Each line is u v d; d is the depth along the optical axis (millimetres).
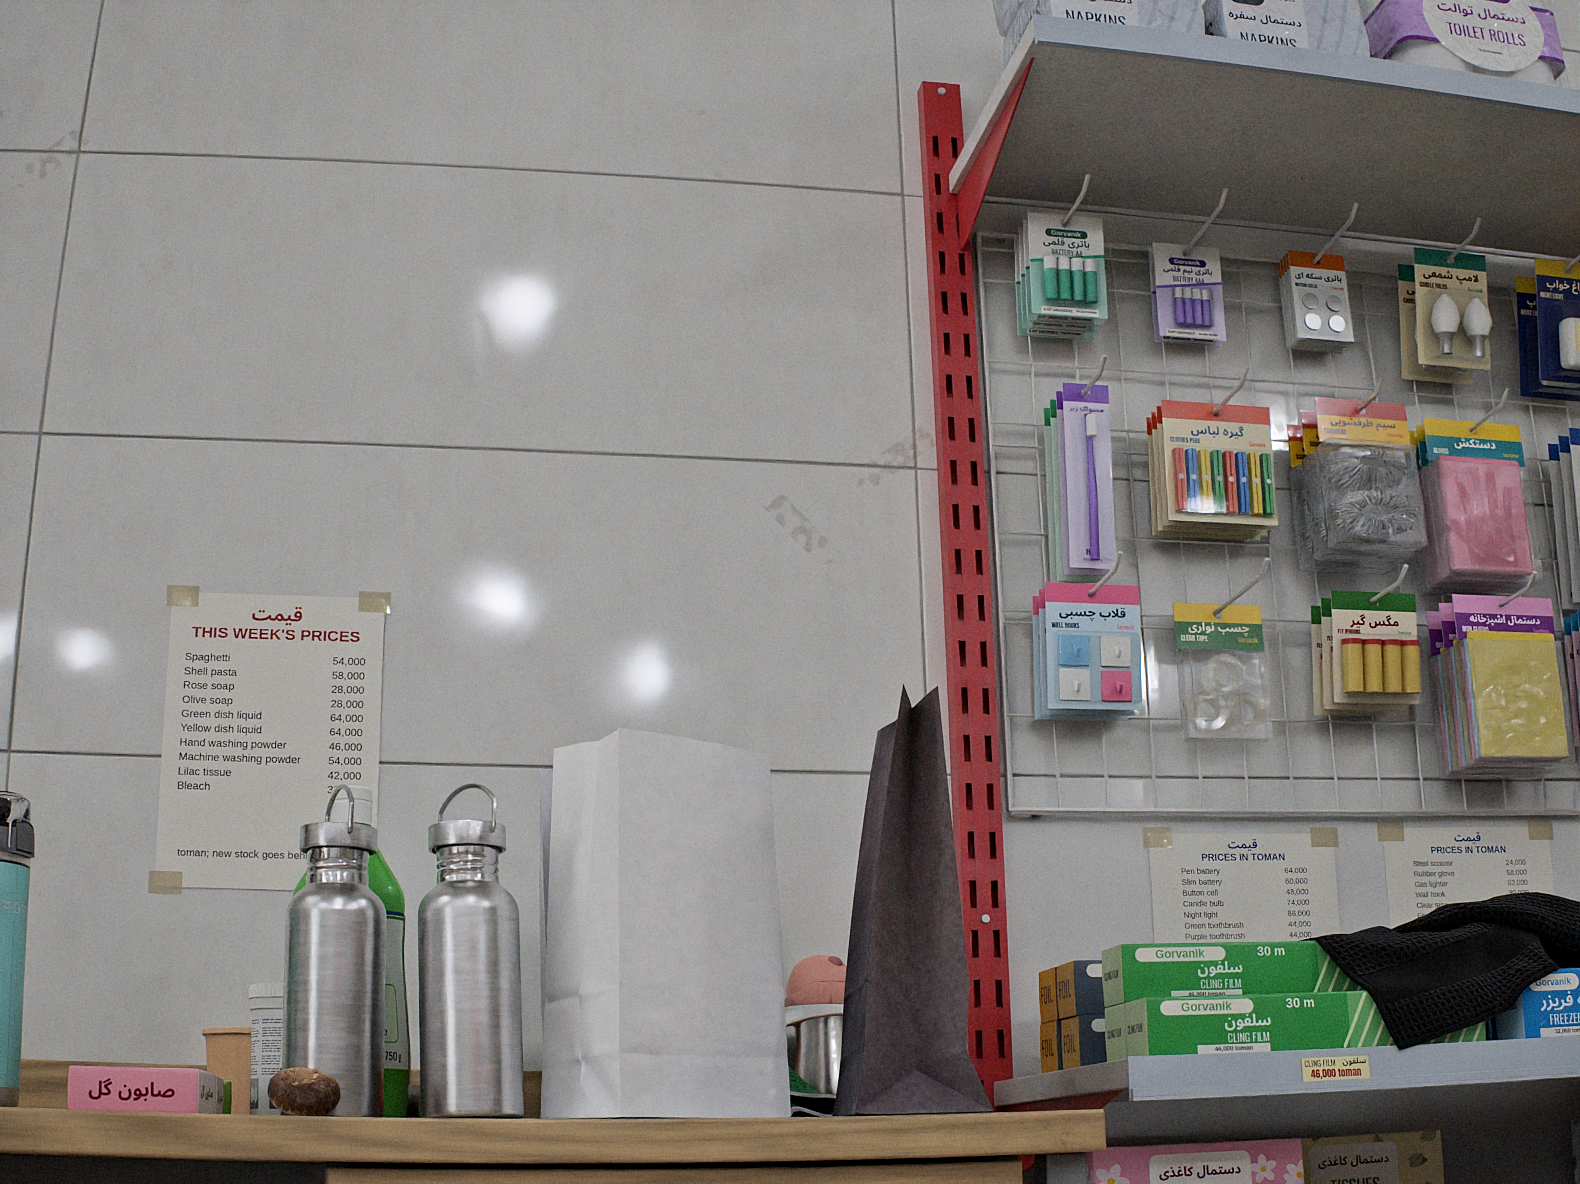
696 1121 1252
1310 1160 1731
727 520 1966
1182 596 2038
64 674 1794
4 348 1874
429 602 1883
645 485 1961
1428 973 1565
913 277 2086
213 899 1762
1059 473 1969
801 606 1955
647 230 2044
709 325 2025
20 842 1369
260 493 1882
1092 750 1968
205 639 1829
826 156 2112
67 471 1850
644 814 1355
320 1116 1209
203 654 1824
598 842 1368
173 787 1783
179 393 1895
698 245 2050
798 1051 1694
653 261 2034
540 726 1869
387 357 1948
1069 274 2019
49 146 1945
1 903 1348
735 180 2082
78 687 1793
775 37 2145
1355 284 2197
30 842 1381
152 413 1884
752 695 1918
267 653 1837
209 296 1930
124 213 1939
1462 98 1869
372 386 1936
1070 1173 1317
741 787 1425
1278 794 1994
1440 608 2021
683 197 2063
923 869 1407
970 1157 1380
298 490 1890
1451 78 1875
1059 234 2041
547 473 1945
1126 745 1977
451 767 1841
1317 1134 1896
